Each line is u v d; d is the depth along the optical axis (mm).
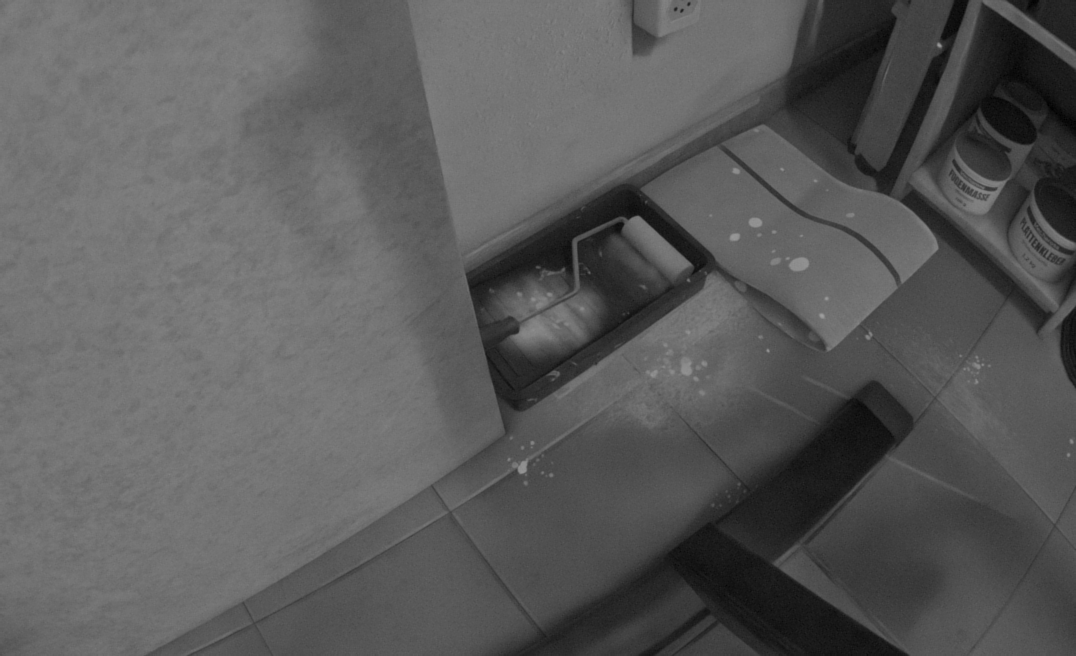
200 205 254
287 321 336
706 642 503
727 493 599
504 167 669
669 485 609
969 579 500
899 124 719
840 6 886
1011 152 724
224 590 481
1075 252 598
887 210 721
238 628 507
